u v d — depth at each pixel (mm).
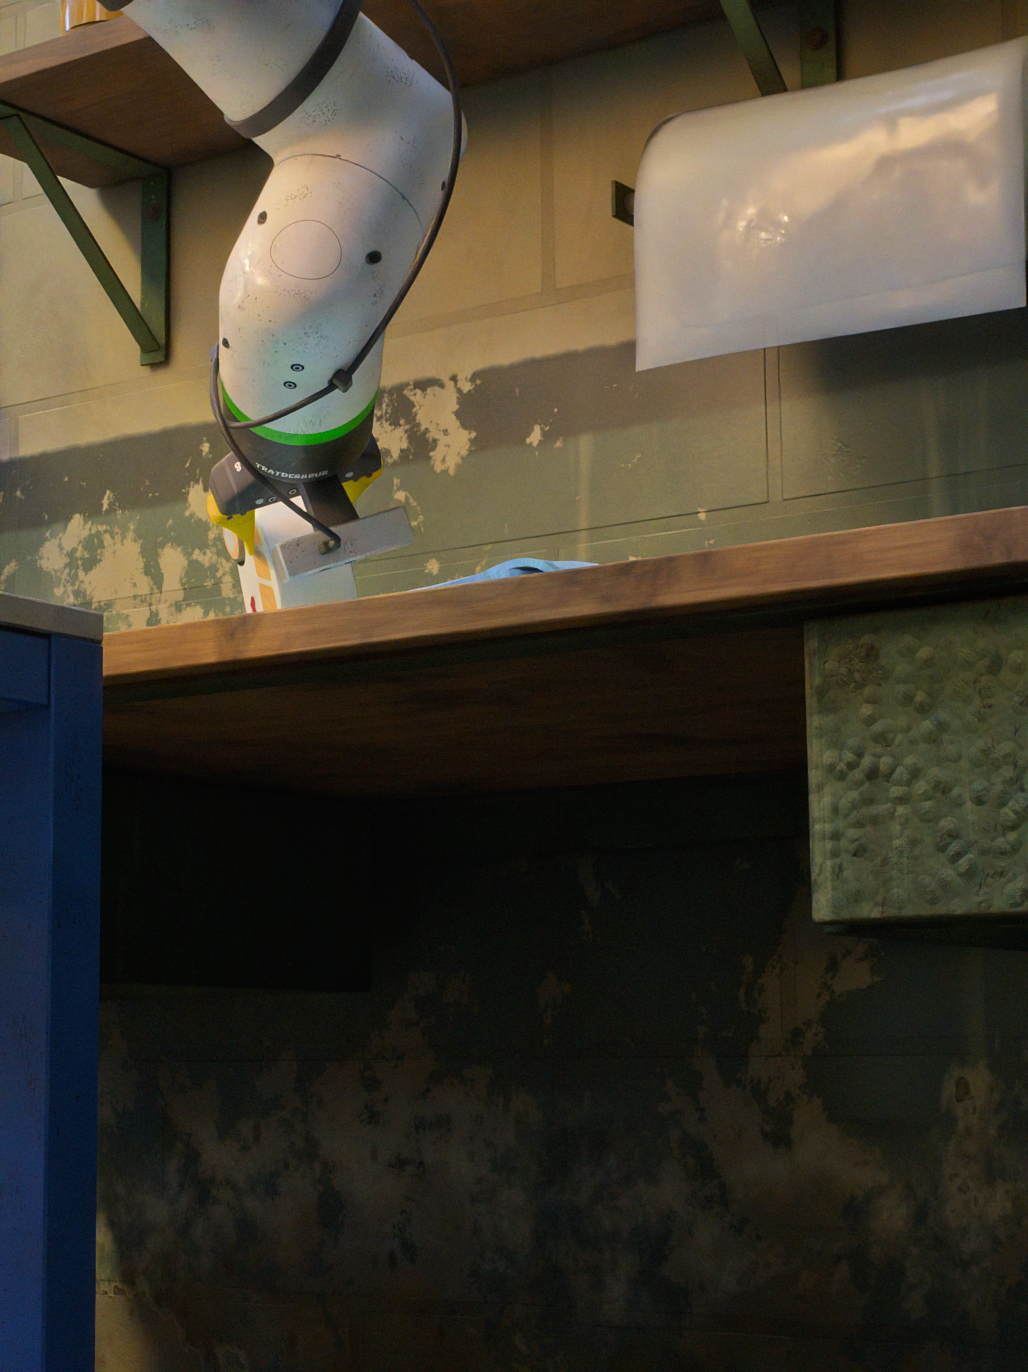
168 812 1843
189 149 2304
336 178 1574
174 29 1559
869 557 1132
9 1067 1252
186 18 1551
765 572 1162
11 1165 1244
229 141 2285
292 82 1569
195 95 2177
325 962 1973
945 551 1111
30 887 1258
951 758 1123
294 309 1539
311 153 1589
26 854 1262
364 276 1563
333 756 1750
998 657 1115
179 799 1854
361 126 1590
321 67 1569
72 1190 1245
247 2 1550
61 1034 1248
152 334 2321
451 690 1447
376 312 1575
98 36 2086
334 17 1575
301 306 1539
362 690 1445
